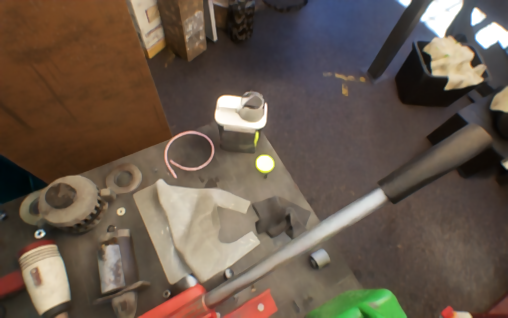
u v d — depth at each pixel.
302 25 2.580
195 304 0.335
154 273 0.754
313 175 1.857
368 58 2.452
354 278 0.796
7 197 1.000
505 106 1.669
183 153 0.932
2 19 0.474
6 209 0.795
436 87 2.028
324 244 0.834
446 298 1.570
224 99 0.820
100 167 0.881
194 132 0.968
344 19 2.682
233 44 2.374
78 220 0.701
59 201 0.673
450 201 1.862
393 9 2.836
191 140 0.958
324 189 1.816
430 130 2.134
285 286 0.769
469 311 1.549
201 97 2.075
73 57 0.589
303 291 0.768
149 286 0.732
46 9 0.494
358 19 2.702
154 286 0.739
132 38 0.621
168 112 1.984
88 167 0.919
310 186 1.817
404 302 1.539
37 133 0.705
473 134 0.241
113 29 0.583
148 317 0.415
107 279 0.620
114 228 0.796
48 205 0.695
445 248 1.706
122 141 0.896
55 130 0.725
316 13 2.684
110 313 0.702
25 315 0.683
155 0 1.937
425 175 0.252
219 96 2.095
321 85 2.247
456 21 2.054
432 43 1.974
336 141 2.003
